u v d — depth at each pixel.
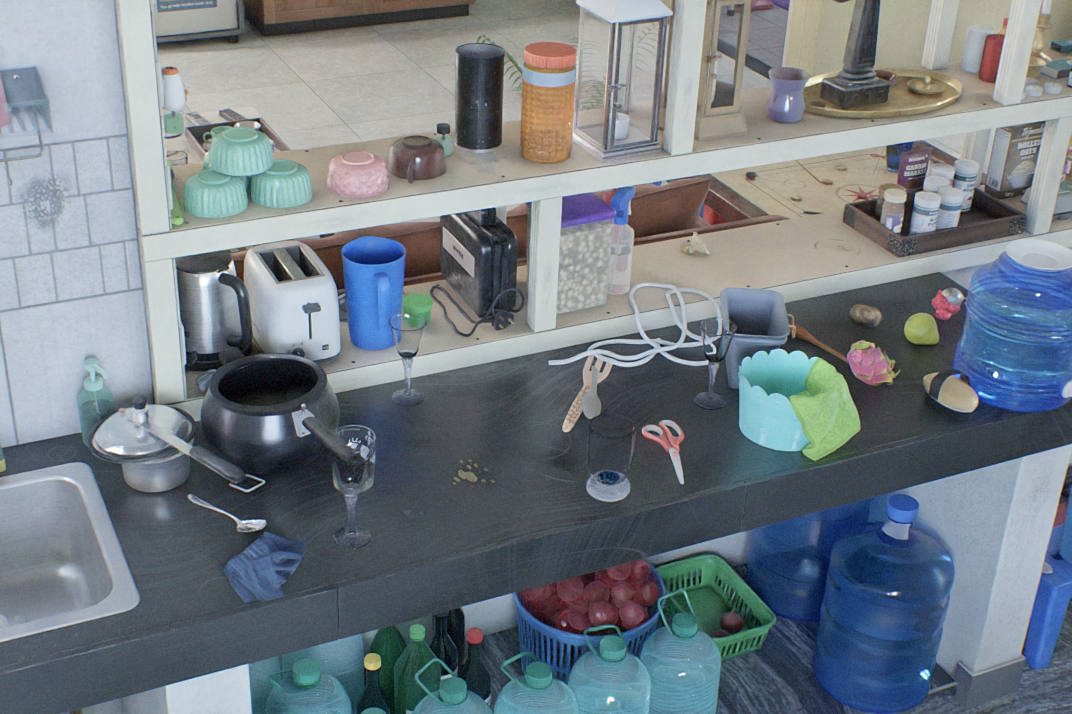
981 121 3.405
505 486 2.722
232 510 2.631
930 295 3.459
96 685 2.332
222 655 2.411
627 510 2.668
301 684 2.983
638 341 3.202
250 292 3.002
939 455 2.948
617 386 3.050
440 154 2.933
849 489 2.880
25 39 2.460
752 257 3.492
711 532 2.769
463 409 2.953
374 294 2.975
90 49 2.513
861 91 3.337
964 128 3.393
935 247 3.550
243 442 2.654
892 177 4.563
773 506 2.809
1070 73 3.523
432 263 3.577
